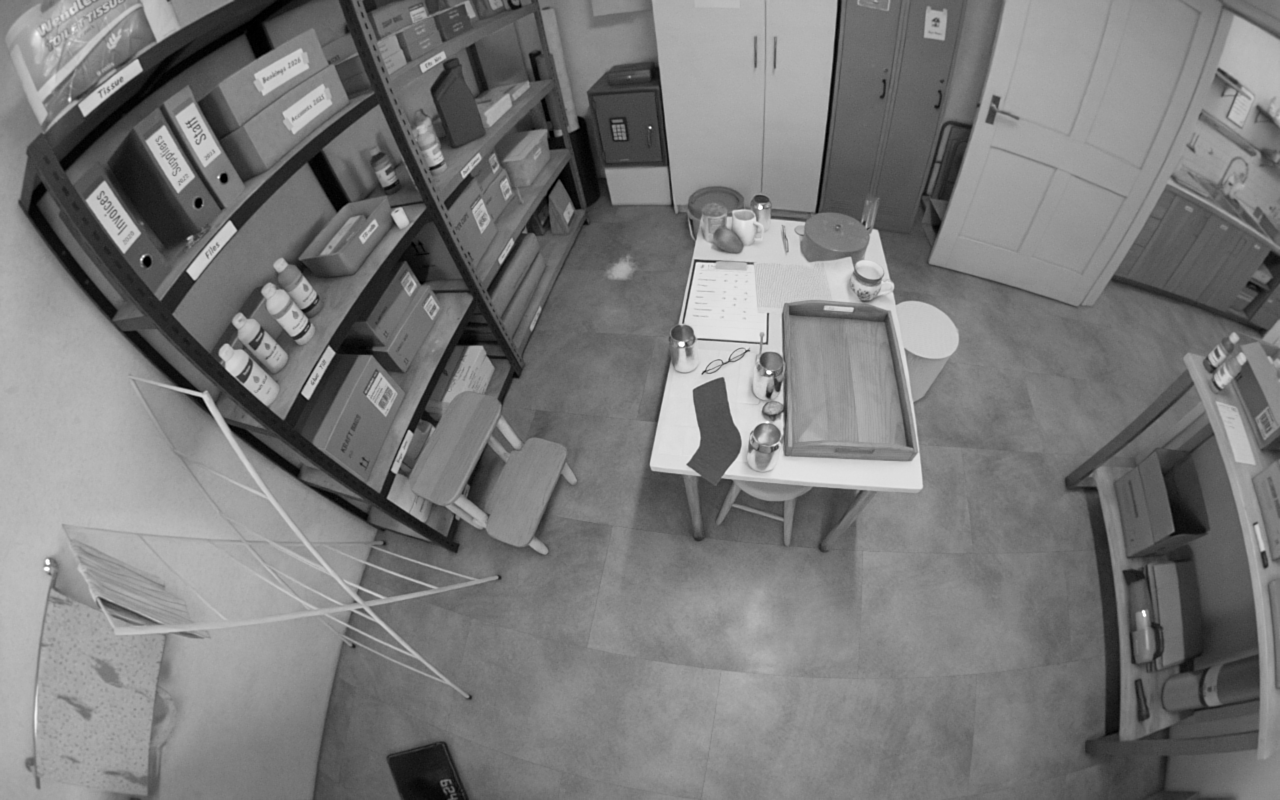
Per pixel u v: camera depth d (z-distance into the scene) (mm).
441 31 1200
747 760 1163
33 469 280
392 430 1324
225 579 897
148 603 408
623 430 1888
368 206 1212
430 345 1521
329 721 1199
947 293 2207
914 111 1852
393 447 1287
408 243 1228
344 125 855
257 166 701
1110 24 880
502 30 2001
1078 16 948
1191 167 1642
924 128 1914
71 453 406
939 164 2494
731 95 2001
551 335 2221
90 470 464
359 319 1266
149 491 658
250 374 790
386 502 1227
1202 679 645
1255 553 488
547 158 2264
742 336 1150
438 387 1769
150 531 645
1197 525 938
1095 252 1789
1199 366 817
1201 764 545
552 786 1131
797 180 2364
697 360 1088
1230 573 802
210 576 840
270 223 1022
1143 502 1115
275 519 1141
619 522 1667
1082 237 1769
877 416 987
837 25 1640
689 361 1063
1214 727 581
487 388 1942
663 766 1169
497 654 1401
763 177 2389
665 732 1236
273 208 1019
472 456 1316
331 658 1318
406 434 1324
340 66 910
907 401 961
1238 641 648
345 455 1125
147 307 444
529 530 1422
